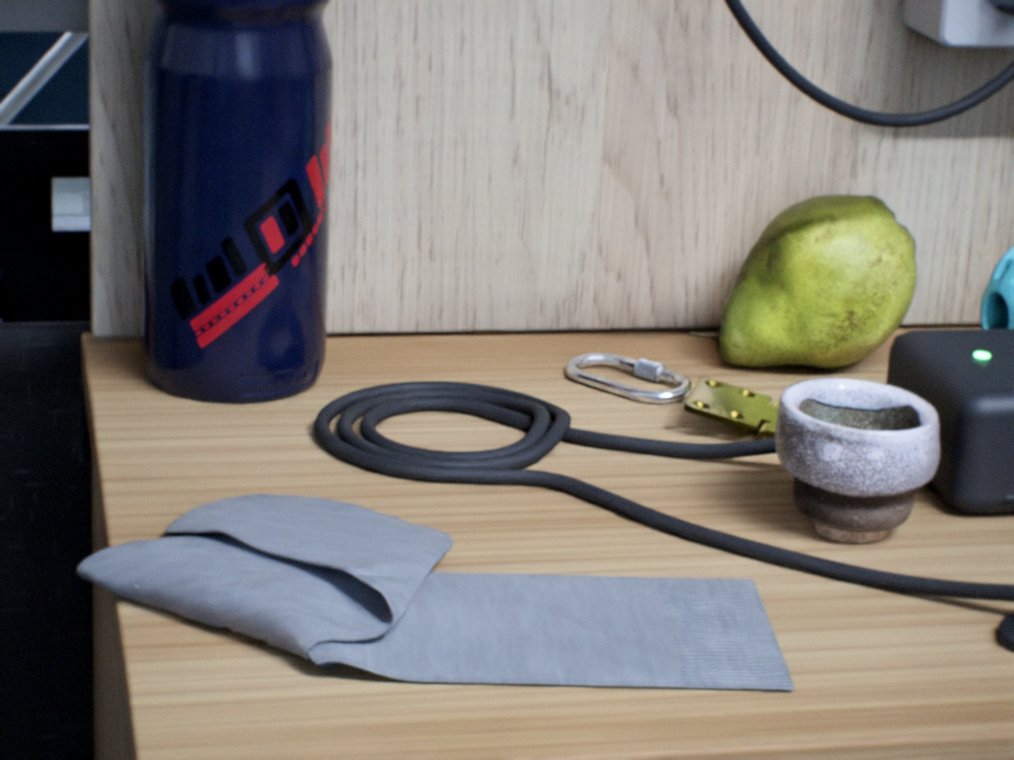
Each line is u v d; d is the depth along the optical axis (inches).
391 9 39.40
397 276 40.94
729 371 40.50
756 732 28.01
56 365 42.93
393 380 39.23
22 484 43.82
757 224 41.93
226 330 37.23
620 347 41.45
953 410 34.35
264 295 37.17
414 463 35.26
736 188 41.63
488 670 29.03
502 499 34.53
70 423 43.63
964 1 39.40
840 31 41.06
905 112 41.79
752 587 31.74
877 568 32.80
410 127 40.13
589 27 40.17
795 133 41.51
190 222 36.78
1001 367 35.20
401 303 41.12
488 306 41.45
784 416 33.20
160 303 37.55
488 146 40.50
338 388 38.73
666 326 42.24
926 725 28.39
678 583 31.77
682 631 30.34
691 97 40.93
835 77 41.32
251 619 29.31
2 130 56.69
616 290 41.82
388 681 28.81
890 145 41.94
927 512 34.85
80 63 95.66
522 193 40.90
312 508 33.54
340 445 35.65
